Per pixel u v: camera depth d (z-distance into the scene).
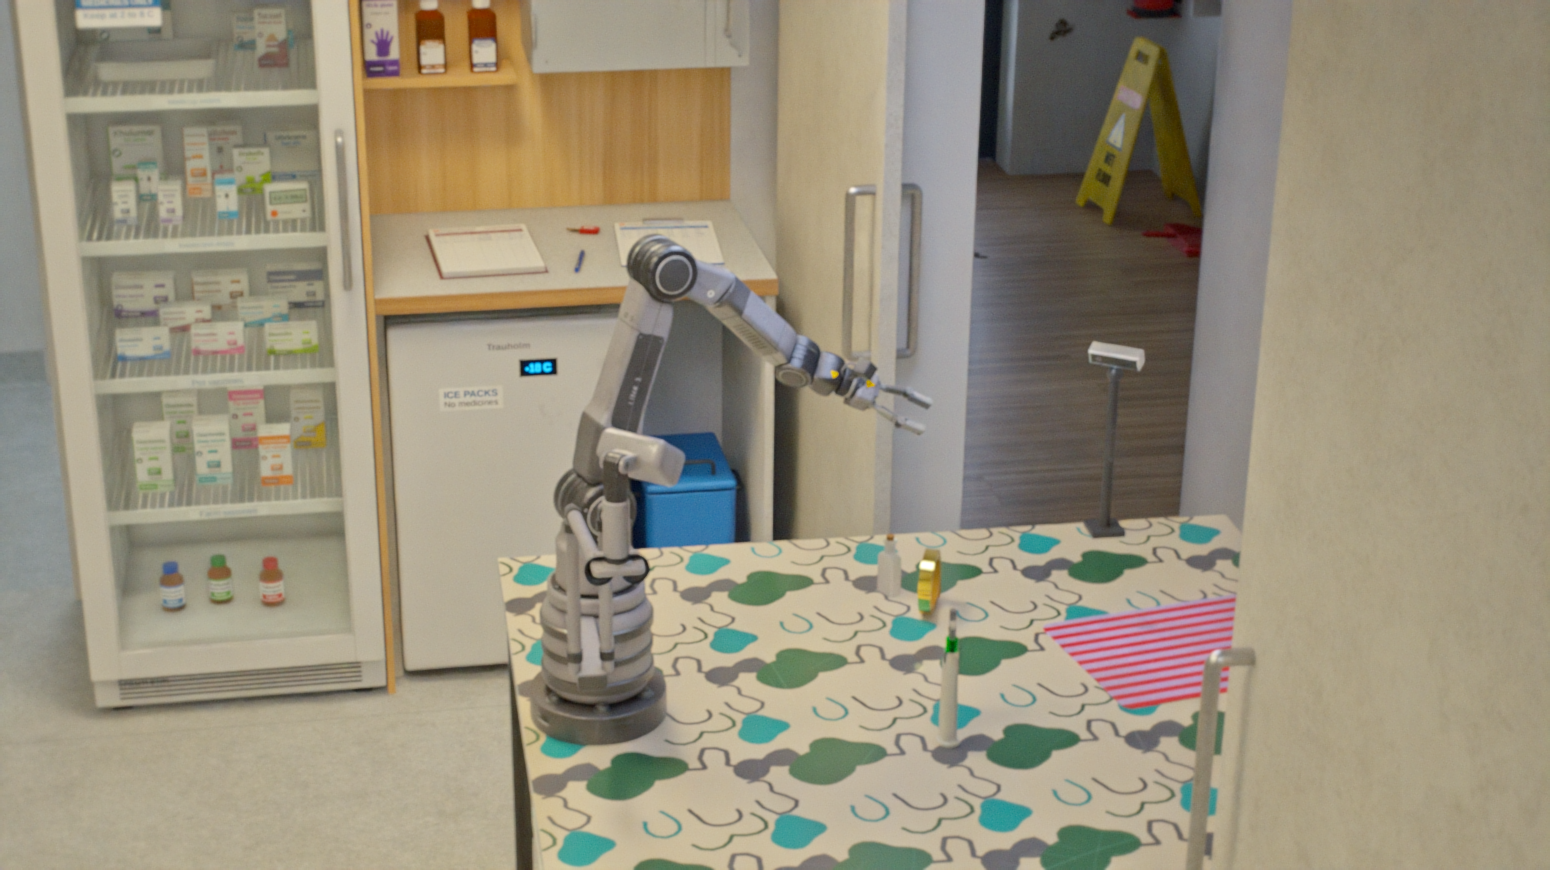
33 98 4.470
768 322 3.447
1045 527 4.211
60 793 4.725
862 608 3.905
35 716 5.013
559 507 3.437
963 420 4.573
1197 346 5.005
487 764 4.846
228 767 4.825
